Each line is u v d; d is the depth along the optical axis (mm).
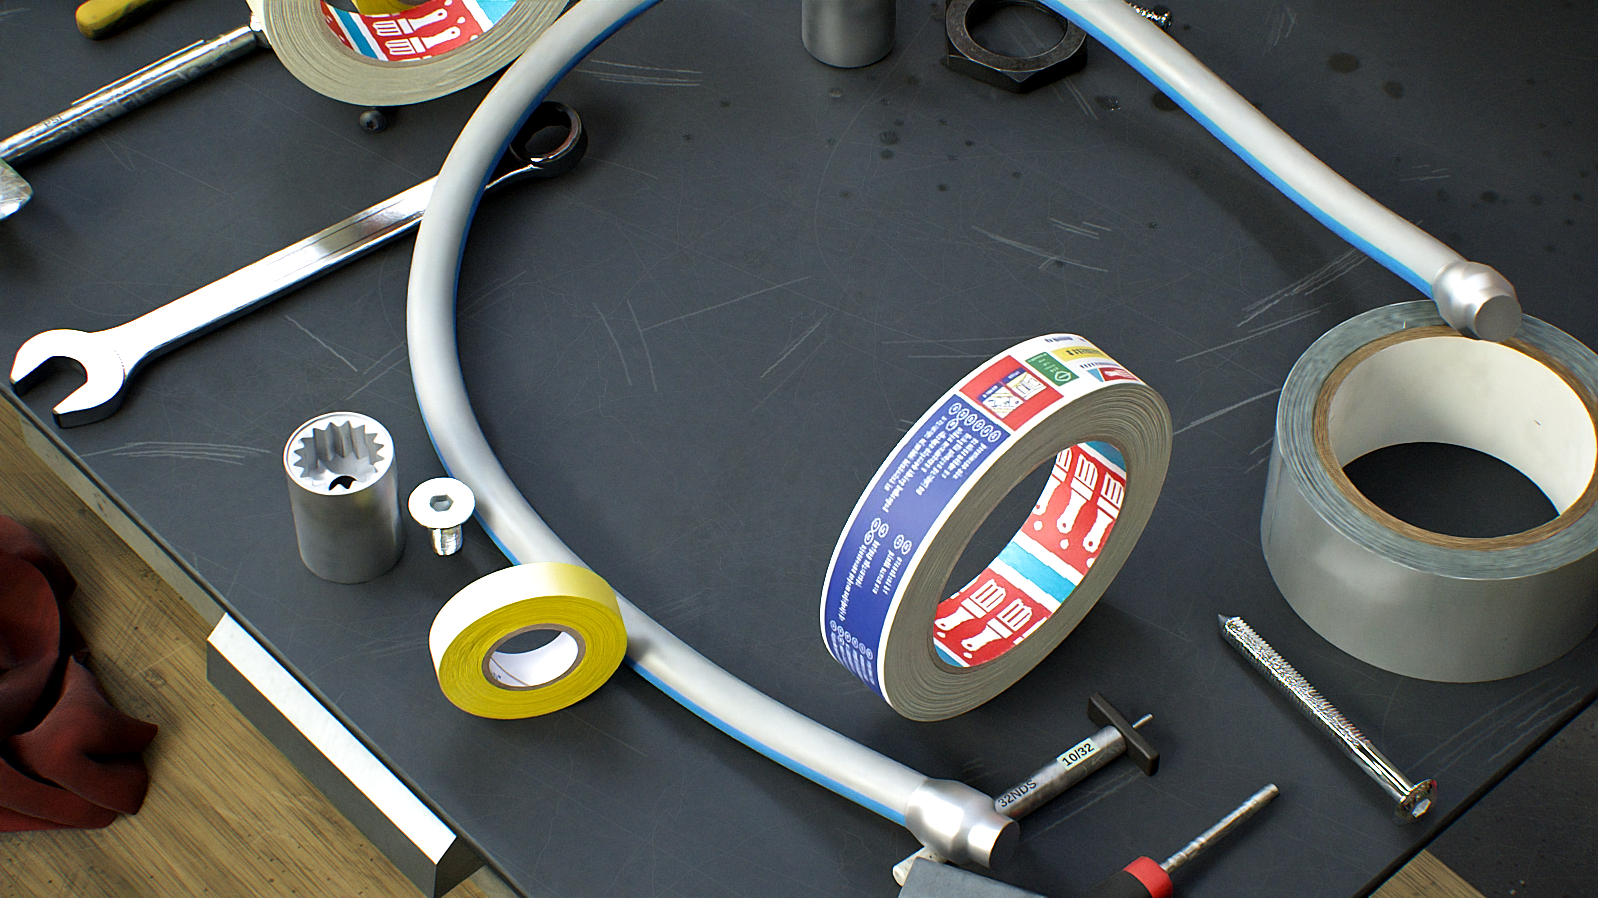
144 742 1841
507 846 975
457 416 1058
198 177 1146
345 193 1141
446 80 1165
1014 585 1008
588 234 1129
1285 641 1021
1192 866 970
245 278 1106
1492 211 1135
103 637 1902
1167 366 1091
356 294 1111
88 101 1155
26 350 1086
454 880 1050
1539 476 1056
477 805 984
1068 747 997
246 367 1091
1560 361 1028
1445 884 1797
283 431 1074
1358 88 1172
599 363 1092
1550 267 1119
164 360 1093
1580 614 1006
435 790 987
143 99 1161
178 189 1142
